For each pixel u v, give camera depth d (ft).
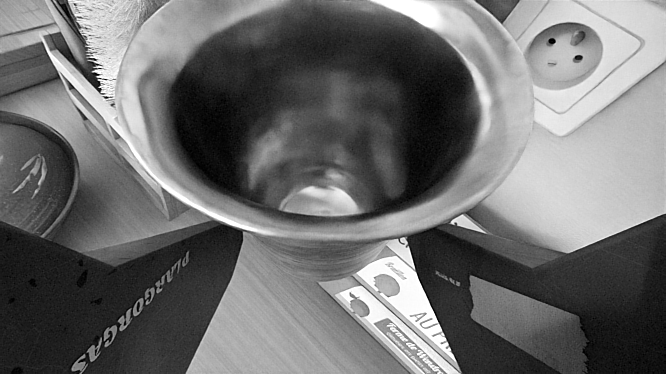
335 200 0.507
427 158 0.312
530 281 0.173
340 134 0.442
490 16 0.245
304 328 1.023
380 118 0.383
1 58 1.114
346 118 0.414
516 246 0.216
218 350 0.930
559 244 0.887
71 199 0.847
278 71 0.349
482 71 0.237
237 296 1.024
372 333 0.957
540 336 0.166
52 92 1.265
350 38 0.327
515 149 0.182
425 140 0.320
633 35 0.557
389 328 0.908
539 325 0.166
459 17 0.258
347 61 0.349
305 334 1.014
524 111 0.198
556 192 0.815
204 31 0.267
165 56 0.237
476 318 0.222
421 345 0.872
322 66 0.358
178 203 1.058
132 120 0.188
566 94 0.663
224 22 0.279
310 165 0.499
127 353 0.189
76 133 1.194
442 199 0.171
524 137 0.186
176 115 0.228
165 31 0.242
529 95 0.203
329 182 0.512
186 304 0.247
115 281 0.178
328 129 0.438
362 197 0.494
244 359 0.935
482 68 0.238
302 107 0.402
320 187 0.513
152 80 0.219
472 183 0.175
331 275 0.365
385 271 0.744
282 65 0.346
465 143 0.221
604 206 0.762
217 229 0.291
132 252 0.205
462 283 0.240
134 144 0.178
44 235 0.783
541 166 0.803
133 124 0.187
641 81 0.603
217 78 0.296
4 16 1.193
